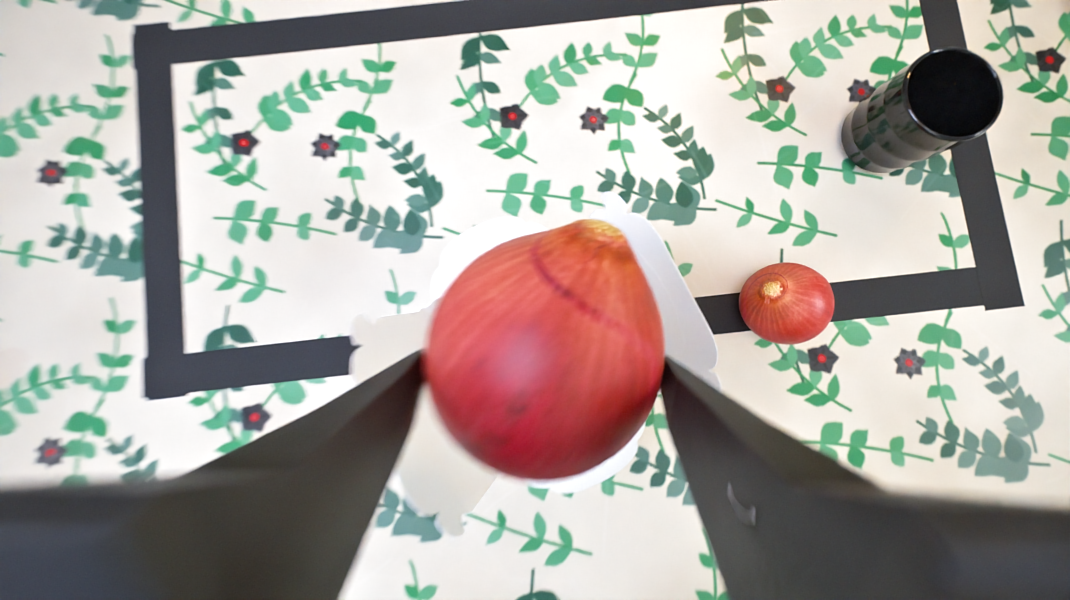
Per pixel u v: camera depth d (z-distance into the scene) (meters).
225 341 0.395
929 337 0.392
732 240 0.401
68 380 0.392
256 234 0.404
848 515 0.058
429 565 0.376
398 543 0.378
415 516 0.380
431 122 0.413
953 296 0.395
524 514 0.380
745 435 0.083
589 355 0.093
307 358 0.393
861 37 0.418
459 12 0.422
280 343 0.394
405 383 0.108
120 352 0.394
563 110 0.413
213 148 0.412
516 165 0.408
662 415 0.387
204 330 0.396
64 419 0.389
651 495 0.380
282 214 0.405
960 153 0.407
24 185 0.409
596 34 0.420
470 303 0.102
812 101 0.412
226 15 0.424
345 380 0.391
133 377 0.392
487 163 0.409
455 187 0.407
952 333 0.392
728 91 0.414
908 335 0.392
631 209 0.404
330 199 0.406
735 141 0.409
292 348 0.394
